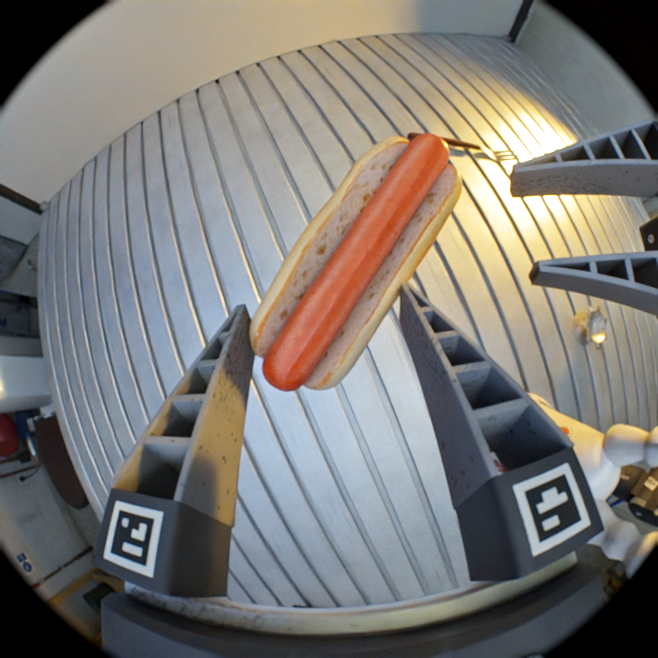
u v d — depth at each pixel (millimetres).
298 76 382
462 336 76
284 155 365
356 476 320
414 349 97
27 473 925
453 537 300
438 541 312
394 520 322
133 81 299
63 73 174
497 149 344
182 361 359
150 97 360
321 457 326
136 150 395
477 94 356
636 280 56
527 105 349
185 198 371
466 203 340
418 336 90
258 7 257
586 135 334
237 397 88
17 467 862
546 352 314
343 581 305
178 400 70
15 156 236
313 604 302
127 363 355
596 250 317
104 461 346
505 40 369
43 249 400
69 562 803
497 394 65
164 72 320
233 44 328
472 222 337
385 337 333
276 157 367
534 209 332
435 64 369
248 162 381
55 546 809
